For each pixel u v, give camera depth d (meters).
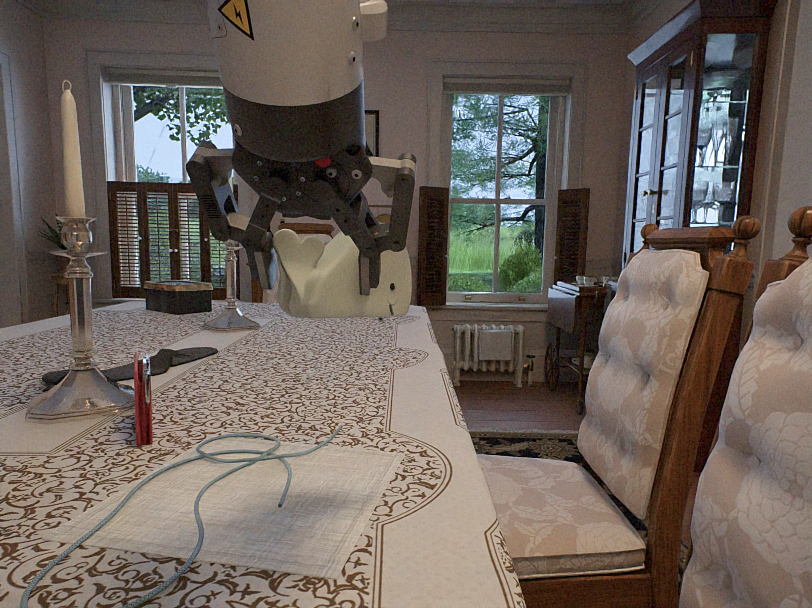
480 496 0.500
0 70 3.368
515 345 3.961
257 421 0.699
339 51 0.269
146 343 1.203
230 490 0.505
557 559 0.942
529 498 1.090
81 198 0.718
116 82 3.848
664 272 1.016
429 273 3.817
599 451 1.129
